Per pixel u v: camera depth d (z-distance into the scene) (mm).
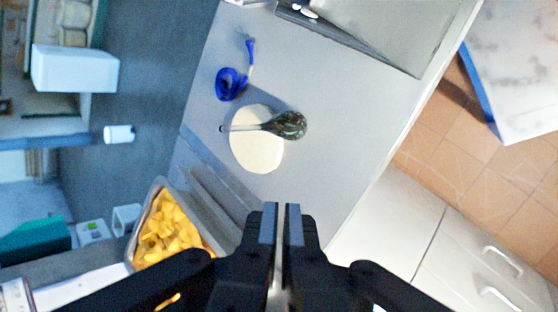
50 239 697
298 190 414
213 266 88
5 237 622
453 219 871
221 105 503
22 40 2923
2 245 600
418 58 244
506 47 303
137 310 63
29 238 662
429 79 287
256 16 433
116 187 3327
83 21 3084
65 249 750
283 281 102
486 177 962
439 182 1079
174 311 84
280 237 443
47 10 2871
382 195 802
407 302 70
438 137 1067
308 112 390
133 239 561
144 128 2634
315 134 387
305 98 391
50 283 485
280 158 428
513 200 903
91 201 4245
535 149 843
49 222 739
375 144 335
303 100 393
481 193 977
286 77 408
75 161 4751
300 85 394
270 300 443
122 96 2946
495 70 316
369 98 333
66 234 737
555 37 264
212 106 520
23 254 641
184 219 482
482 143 963
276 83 420
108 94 3247
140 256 556
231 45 474
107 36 3195
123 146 3034
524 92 297
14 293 363
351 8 129
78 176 4698
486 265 683
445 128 1047
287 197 428
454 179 1040
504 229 927
